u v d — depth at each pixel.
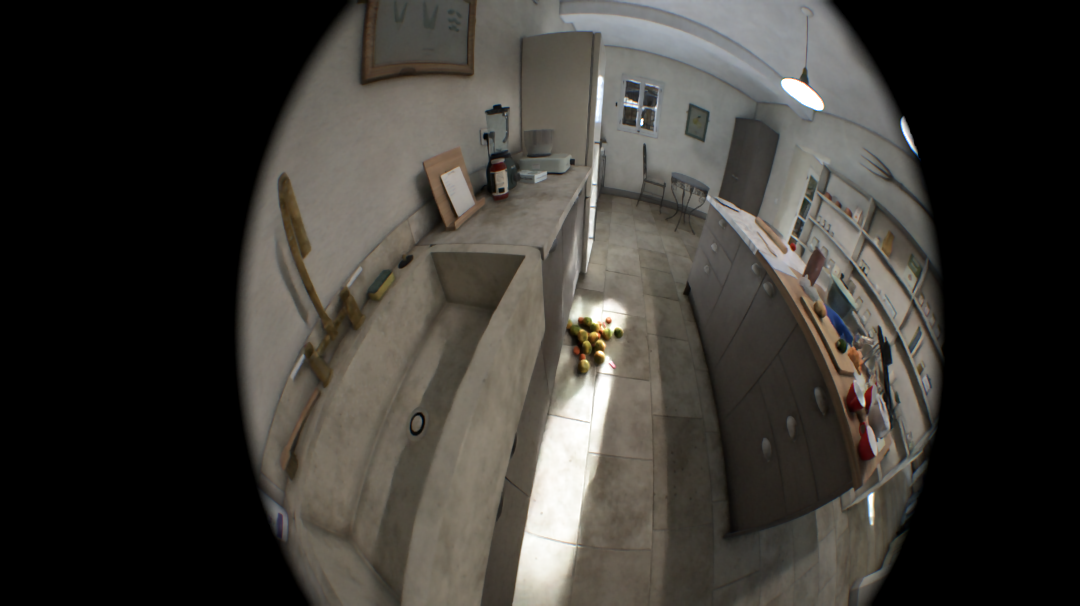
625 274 2.195
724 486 0.963
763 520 0.540
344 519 0.144
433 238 0.624
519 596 0.597
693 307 1.921
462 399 0.286
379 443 0.340
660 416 1.268
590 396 1.326
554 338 1.080
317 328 0.199
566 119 1.226
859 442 0.183
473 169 0.888
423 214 0.607
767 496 0.572
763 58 0.809
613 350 1.566
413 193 0.537
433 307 0.618
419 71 0.296
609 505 0.935
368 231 0.368
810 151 1.231
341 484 0.174
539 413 0.894
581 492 0.970
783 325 0.682
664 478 1.024
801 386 0.530
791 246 1.094
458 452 0.237
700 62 1.820
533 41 0.823
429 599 0.104
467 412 0.275
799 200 2.539
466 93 0.614
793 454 0.496
